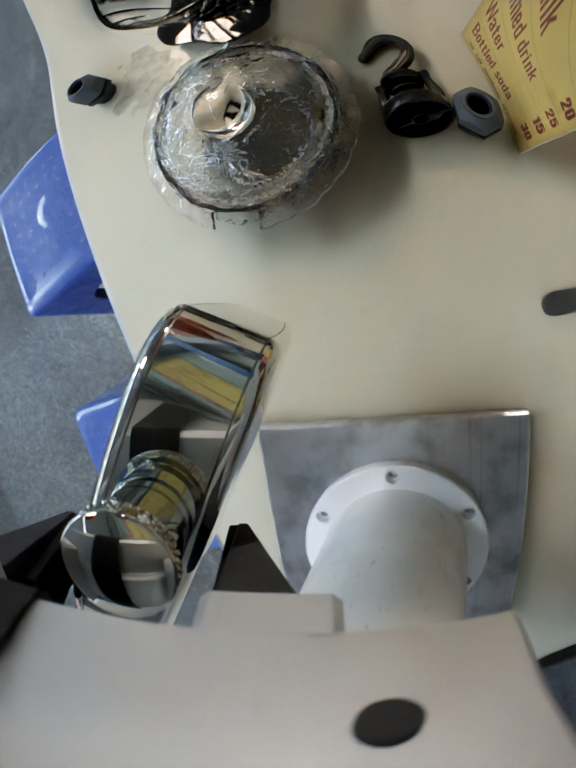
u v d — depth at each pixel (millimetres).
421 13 212
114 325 1213
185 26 245
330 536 274
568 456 265
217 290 315
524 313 255
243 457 89
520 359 263
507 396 271
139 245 325
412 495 279
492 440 270
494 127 200
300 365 309
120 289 339
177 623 1444
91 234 336
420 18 214
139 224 321
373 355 292
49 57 308
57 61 306
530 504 281
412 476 282
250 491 346
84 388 1302
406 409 294
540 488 276
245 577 72
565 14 133
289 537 333
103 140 313
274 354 85
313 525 313
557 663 301
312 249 288
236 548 84
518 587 297
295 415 319
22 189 667
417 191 258
